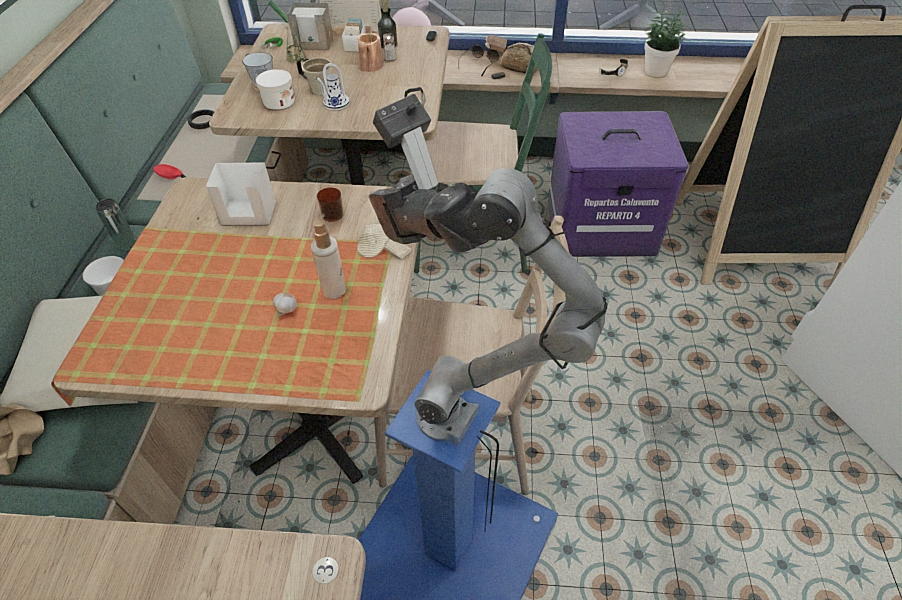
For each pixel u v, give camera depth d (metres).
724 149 2.426
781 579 1.701
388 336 1.325
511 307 2.363
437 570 1.712
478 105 2.820
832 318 1.925
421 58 2.126
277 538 1.041
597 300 0.808
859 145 2.099
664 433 2.001
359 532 1.798
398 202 0.893
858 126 2.061
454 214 0.765
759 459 1.938
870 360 1.850
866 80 1.975
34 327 1.590
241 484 1.899
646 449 1.964
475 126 2.361
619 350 2.223
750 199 2.217
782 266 2.493
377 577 1.701
